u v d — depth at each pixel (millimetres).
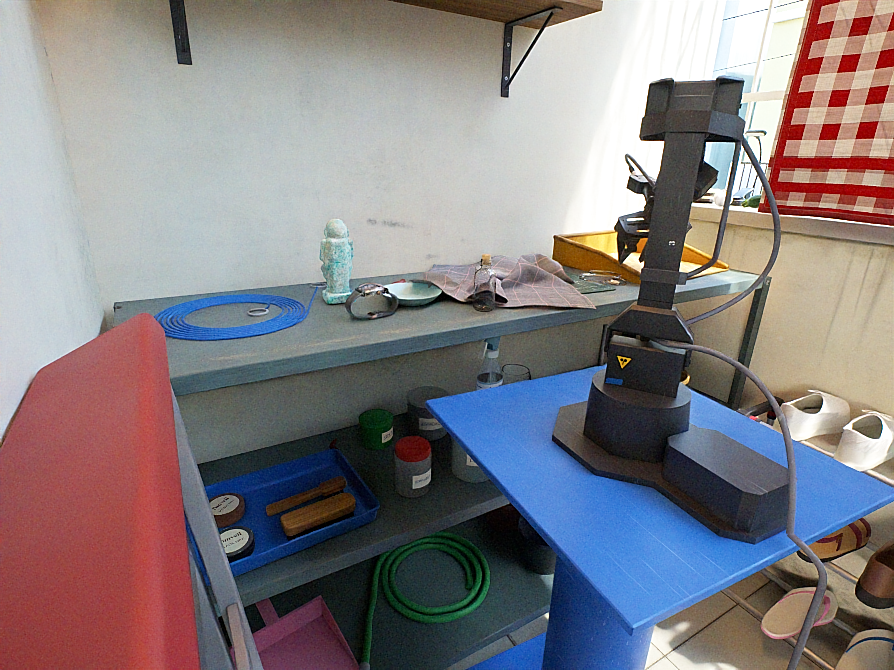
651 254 589
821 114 971
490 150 1197
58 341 517
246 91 903
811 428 1070
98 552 184
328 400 1184
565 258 1276
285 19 900
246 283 1007
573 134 1309
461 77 1103
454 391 1374
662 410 595
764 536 497
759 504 487
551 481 581
